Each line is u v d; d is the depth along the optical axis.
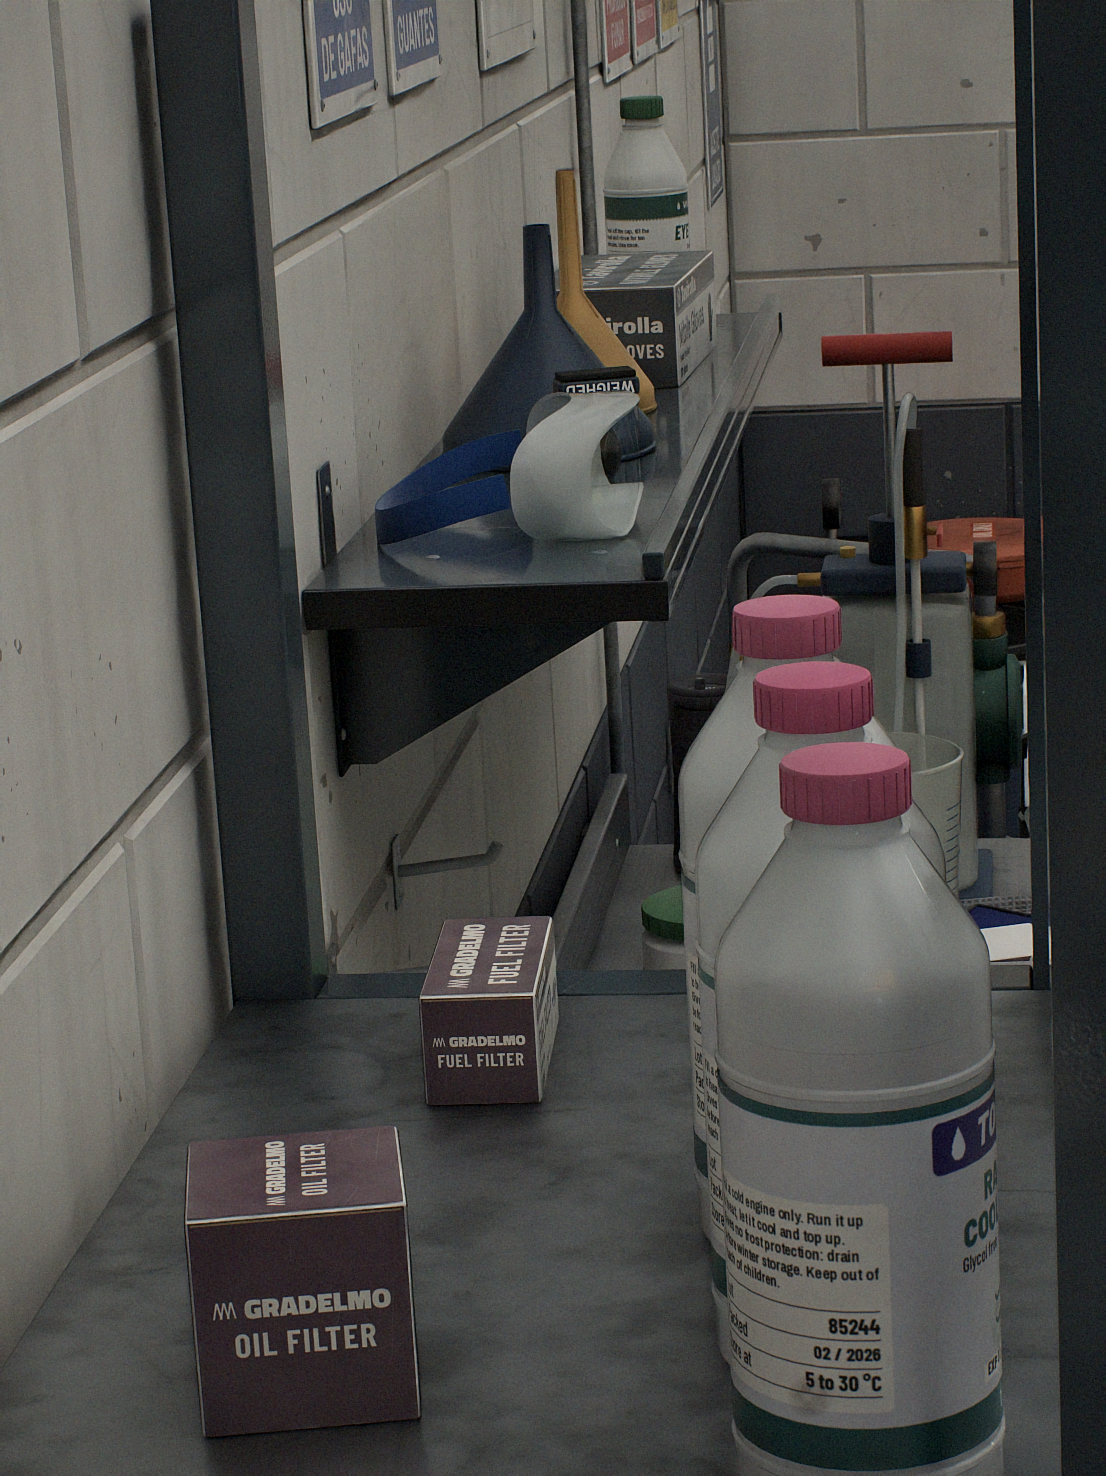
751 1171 1.041
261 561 1.561
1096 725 0.930
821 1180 1.025
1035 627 1.524
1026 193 1.476
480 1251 1.305
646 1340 1.217
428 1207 1.351
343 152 2.008
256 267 1.528
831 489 4.756
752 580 5.090
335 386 1.966
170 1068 1.541
